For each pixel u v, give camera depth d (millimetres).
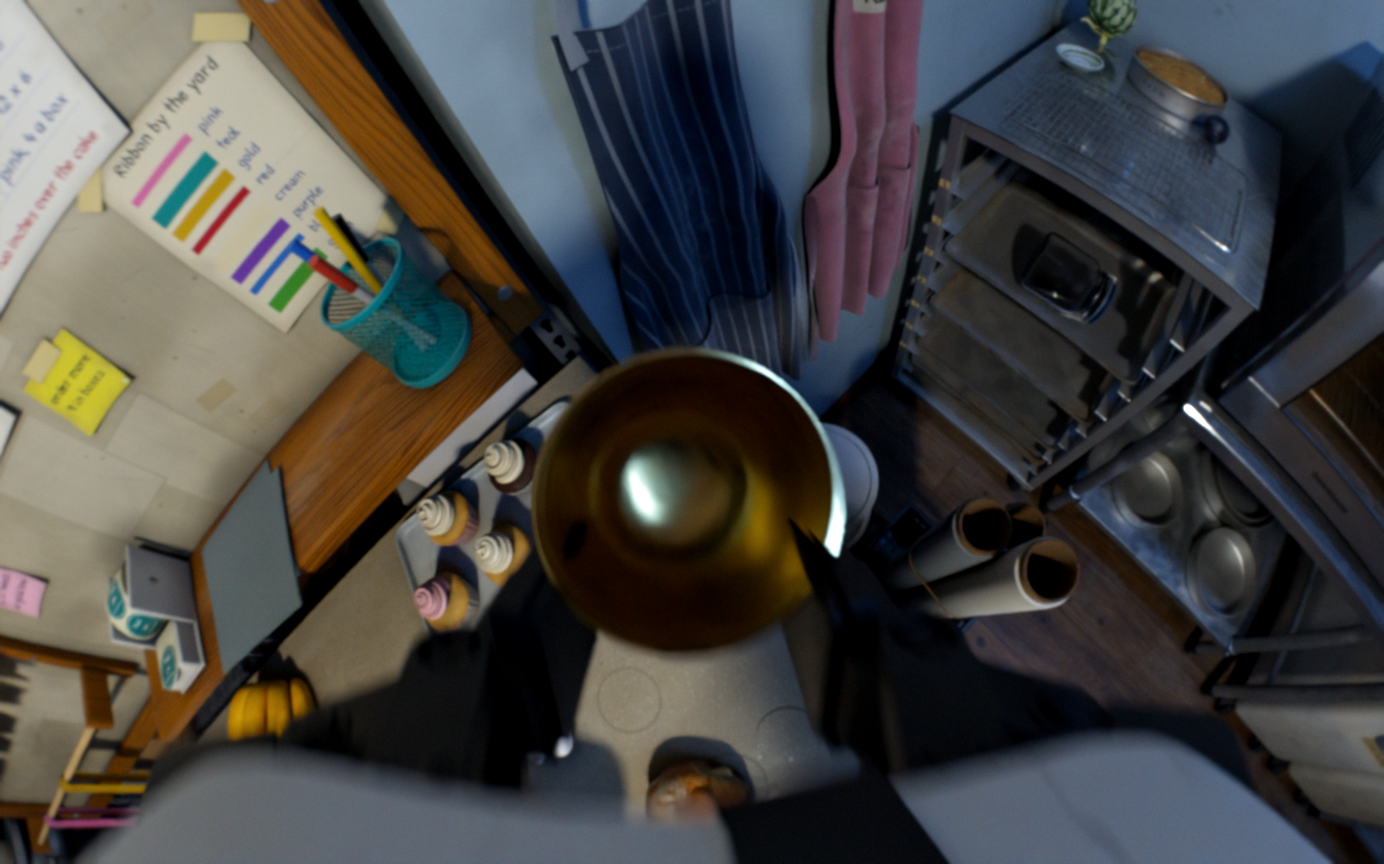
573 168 383
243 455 367
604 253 472
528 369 1019
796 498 96
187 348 276
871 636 64
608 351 611
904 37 465
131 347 234
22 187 111
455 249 408
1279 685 558
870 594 65
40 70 85
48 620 221
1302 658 563
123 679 329
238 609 310
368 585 543
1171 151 502
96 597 273
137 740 361
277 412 376
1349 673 392
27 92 84
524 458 522
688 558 110
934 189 917
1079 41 664
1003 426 1123
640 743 411
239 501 367
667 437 115
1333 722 373
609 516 109
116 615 249
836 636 66
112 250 190
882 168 646
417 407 361
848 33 425
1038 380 908
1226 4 423
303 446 376
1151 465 979
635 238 432
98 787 248
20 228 120
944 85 674
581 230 434
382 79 291
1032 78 621
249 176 246
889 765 56
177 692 288
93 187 156
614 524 109
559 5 240
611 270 494
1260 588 746
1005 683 52
